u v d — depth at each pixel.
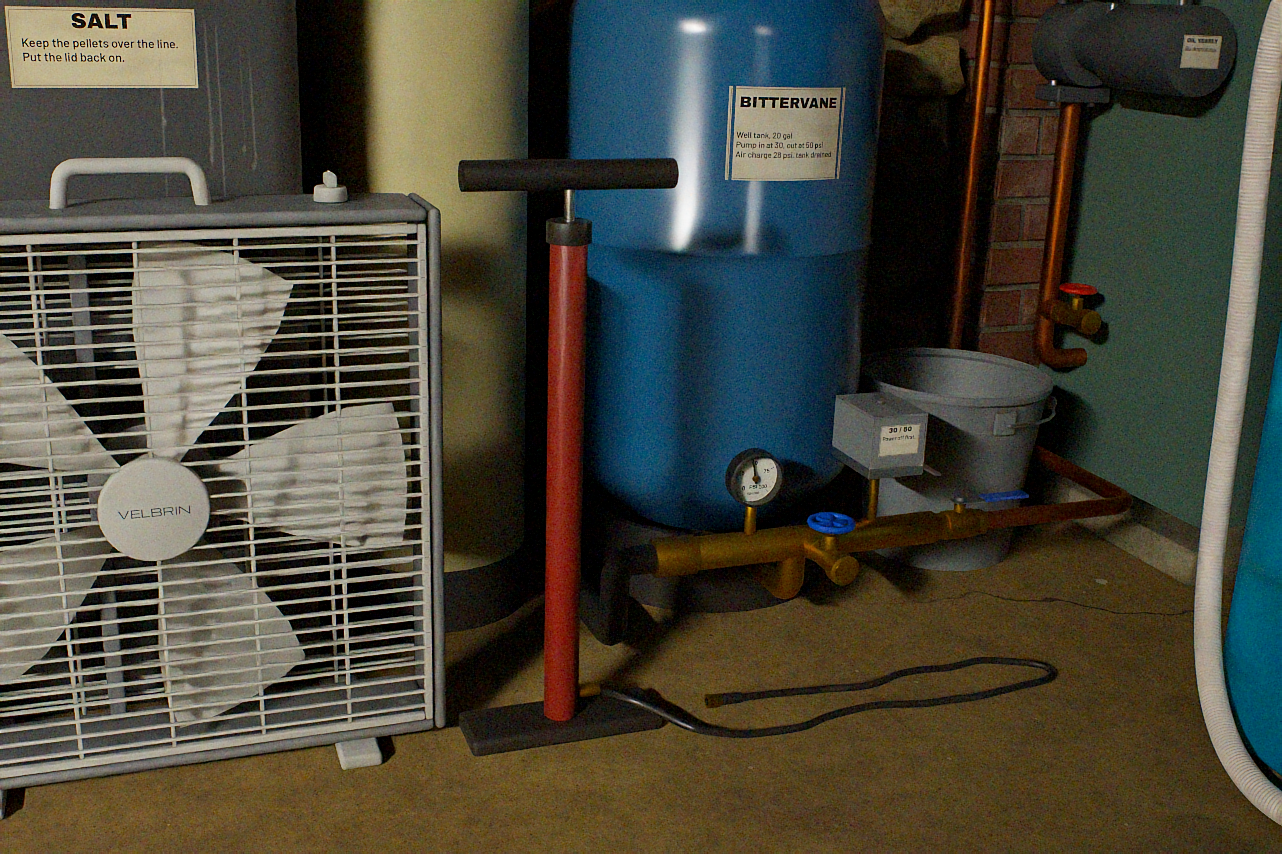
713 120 1.460
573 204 1.227
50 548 1.200
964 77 2.142
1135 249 1.929
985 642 1.609
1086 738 1.400
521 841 1.199
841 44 1.474
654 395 1.566
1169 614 1.700
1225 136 1.751
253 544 1.234
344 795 1.258
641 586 1.678
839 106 1.496
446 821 1.224
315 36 1.766
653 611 1.664
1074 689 1.503
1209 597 1.414
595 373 1.610
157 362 1.156
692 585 1.655
